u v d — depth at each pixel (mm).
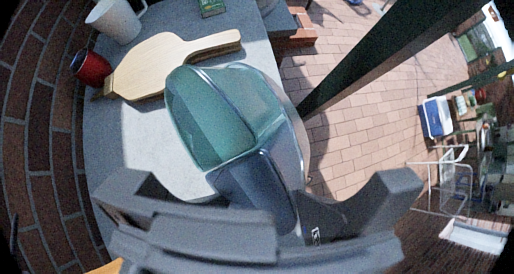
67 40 204
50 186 157
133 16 284
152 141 310
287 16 744
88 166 295
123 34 292
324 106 590
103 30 237
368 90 1298
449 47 1582
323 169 1209
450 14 60
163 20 345
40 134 147
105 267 98
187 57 295
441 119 965
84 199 266
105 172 296
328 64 1309
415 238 1139
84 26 262
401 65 1363
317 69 1299
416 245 1126
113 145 305
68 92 249
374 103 1286
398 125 1274
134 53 290
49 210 131
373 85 1307
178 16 346
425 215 1174
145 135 310
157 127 313
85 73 232
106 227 279
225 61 332
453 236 1036
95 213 281
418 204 1189
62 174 208
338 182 1200
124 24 269
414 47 170
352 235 50
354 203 53
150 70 285
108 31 249
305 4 1392
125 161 302
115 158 302
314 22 1362
